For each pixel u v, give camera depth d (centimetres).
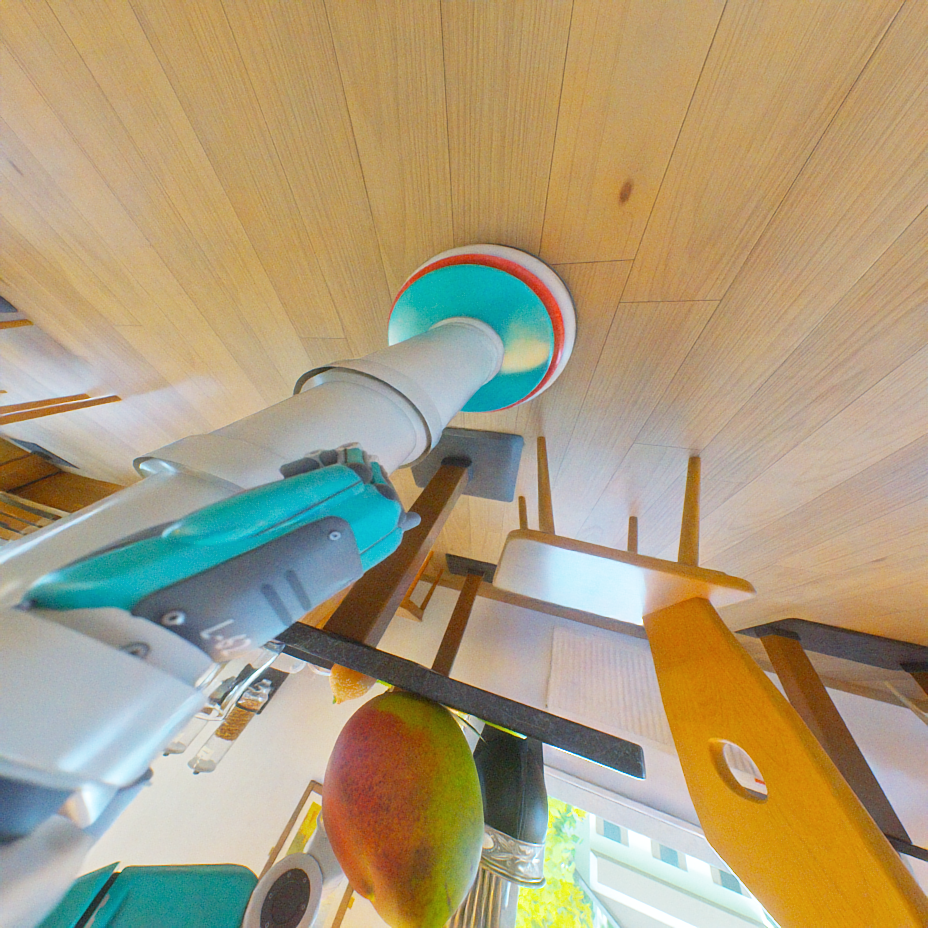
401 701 23.6
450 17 34.7
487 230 49.5
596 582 57.2
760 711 36.9
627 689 156.7
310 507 6.8
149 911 20.9
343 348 77.9
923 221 36.6
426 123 41.9
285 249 61.6
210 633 5.2
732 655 41.7
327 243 58.3
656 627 59.3
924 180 34.3
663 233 43.9
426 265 49.4
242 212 58.3
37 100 53.1
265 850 123.2
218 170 53.7
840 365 50.5
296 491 6.7
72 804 5.9
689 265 45.9
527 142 40.6
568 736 21.2
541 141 40.2
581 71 35.0
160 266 73.8
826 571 93.8
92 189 63.2
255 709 146.7
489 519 130.1
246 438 17.2
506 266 43.7
